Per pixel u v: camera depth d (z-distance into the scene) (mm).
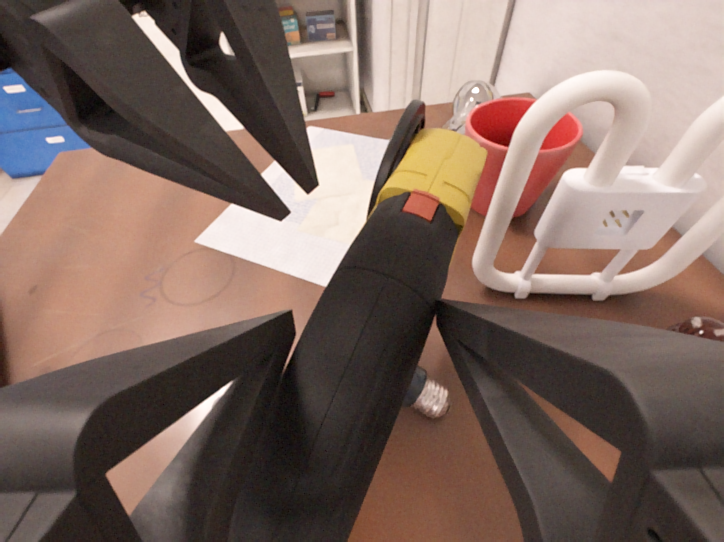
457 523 221
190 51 136
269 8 114
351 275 105
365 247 111
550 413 259
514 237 373
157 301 346
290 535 85
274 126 129
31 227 429
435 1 1364
